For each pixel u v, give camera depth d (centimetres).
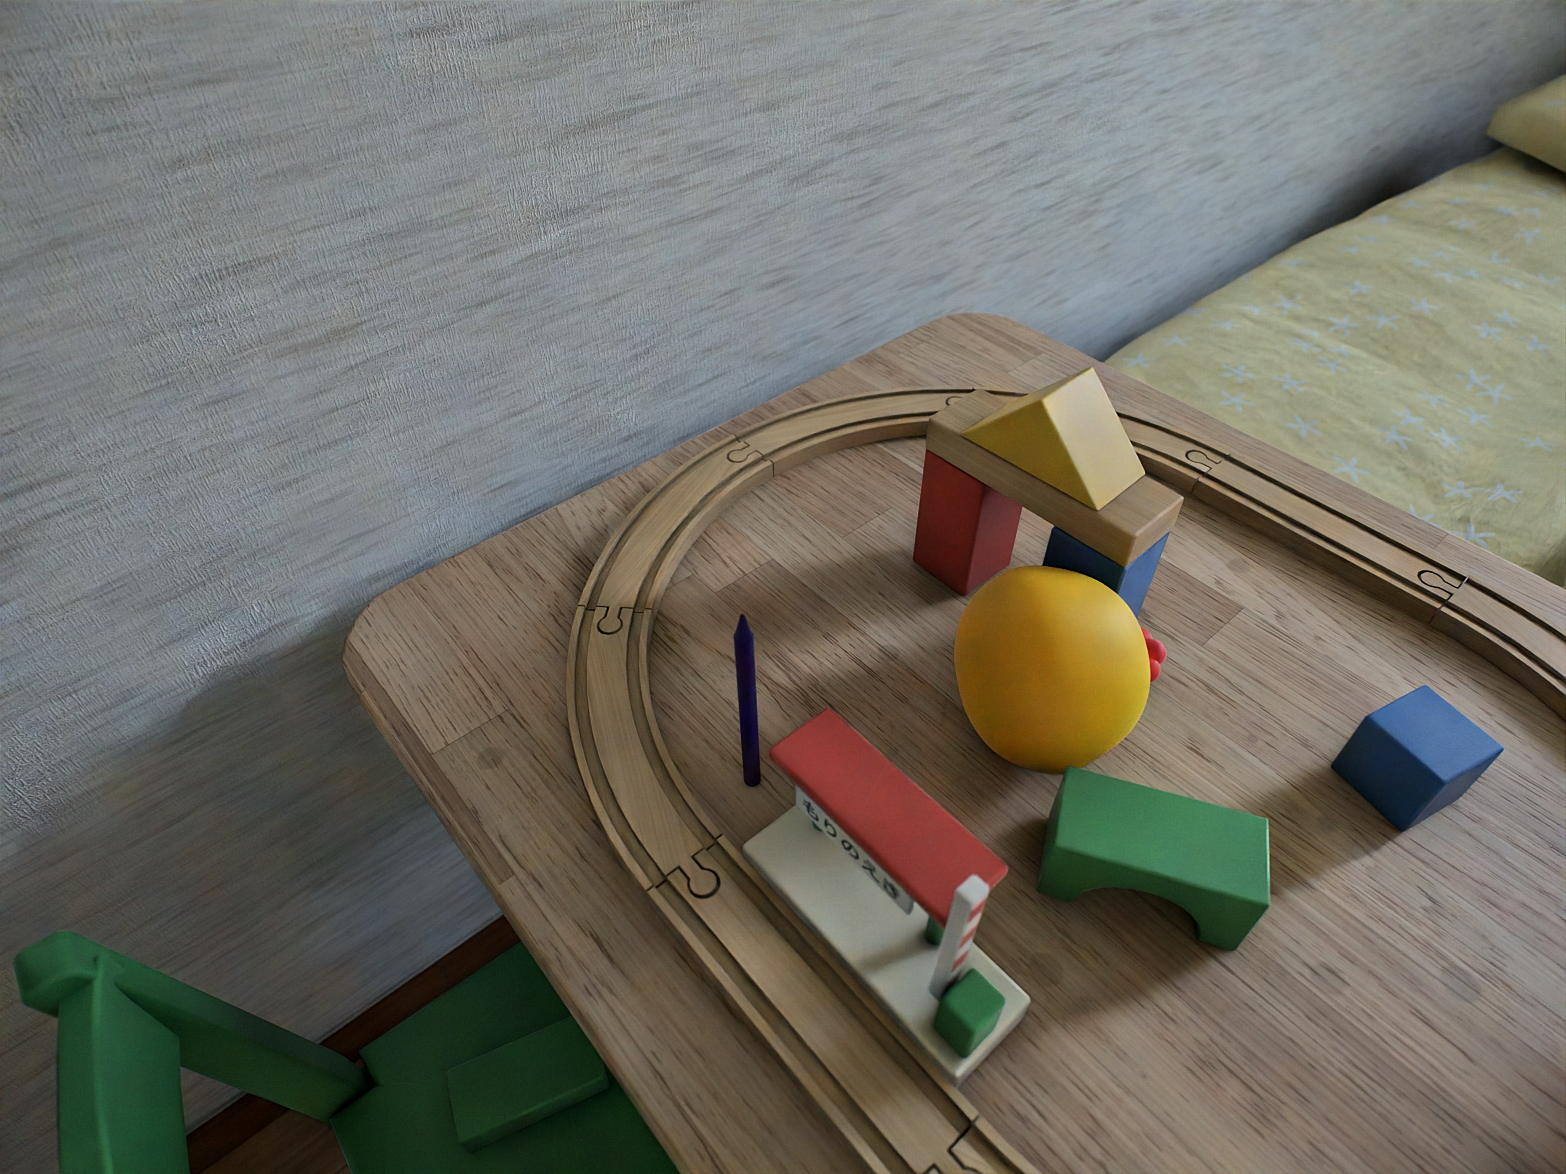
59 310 39.3
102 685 49.4
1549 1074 35.2
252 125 40.3
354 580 56.3
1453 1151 33.4
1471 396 85.8
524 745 46.3
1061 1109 34.6
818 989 36.5
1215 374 84.6
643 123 52.6
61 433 41.8
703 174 57.2
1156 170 92.1
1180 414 65.8
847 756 36.2
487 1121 51.1
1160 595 53.3
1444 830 42.6
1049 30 70.8
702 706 47.9
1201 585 53.8
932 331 73.9
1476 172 118.4
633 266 57.4
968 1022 32.2
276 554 52.0
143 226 39.6
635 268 57.6
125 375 42.2
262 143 40.9
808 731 37.0
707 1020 36.9
